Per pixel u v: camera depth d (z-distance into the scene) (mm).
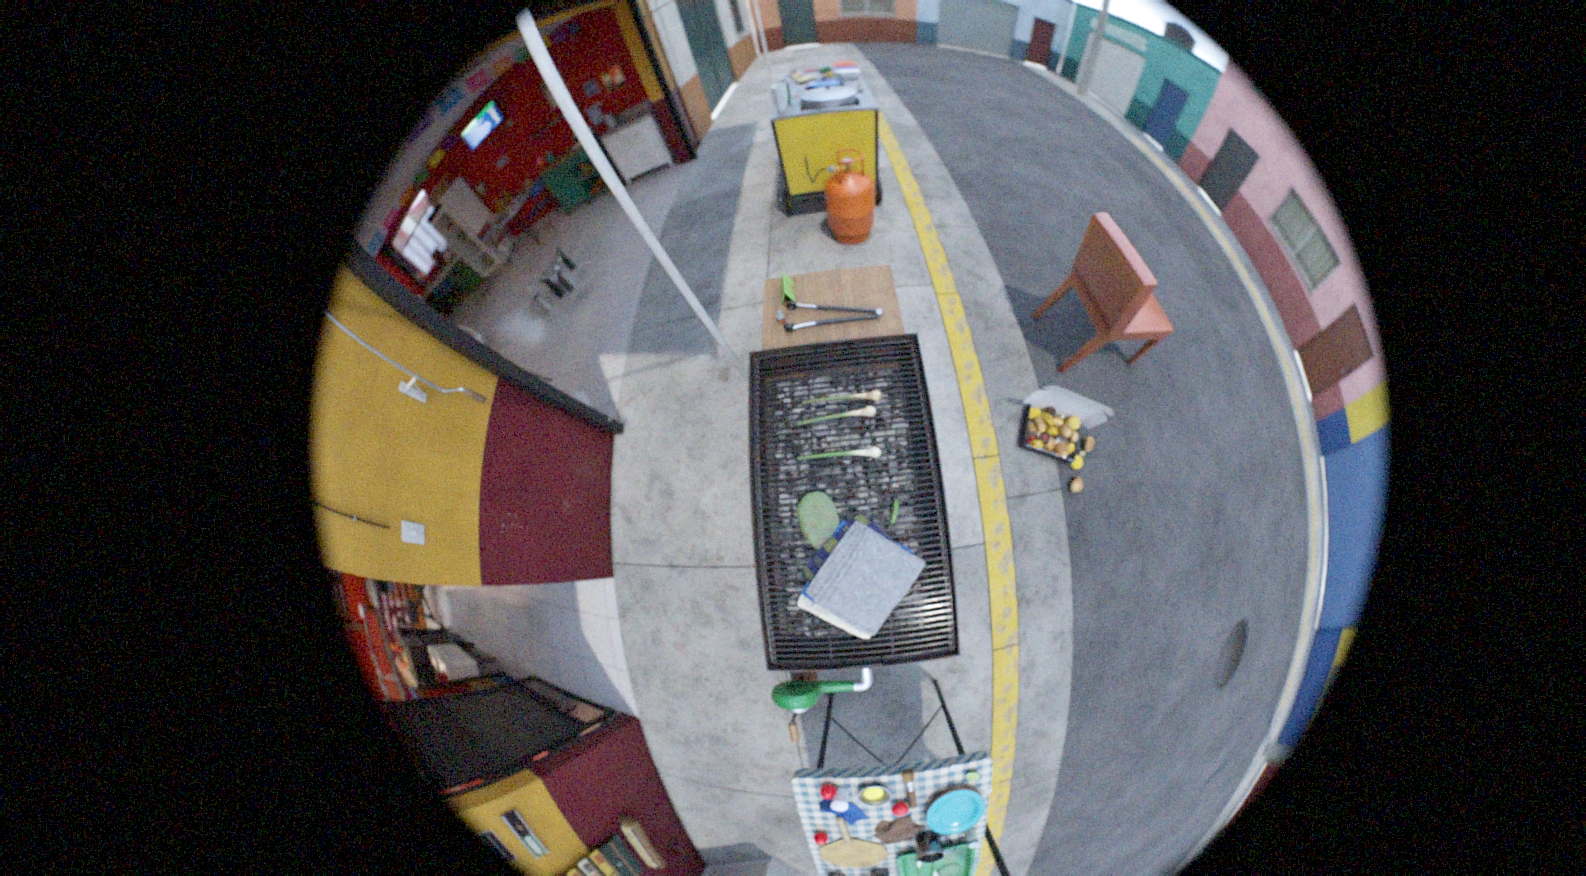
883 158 2403
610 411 1867
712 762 1278
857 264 2033
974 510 1613
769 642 750
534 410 1150
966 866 465
